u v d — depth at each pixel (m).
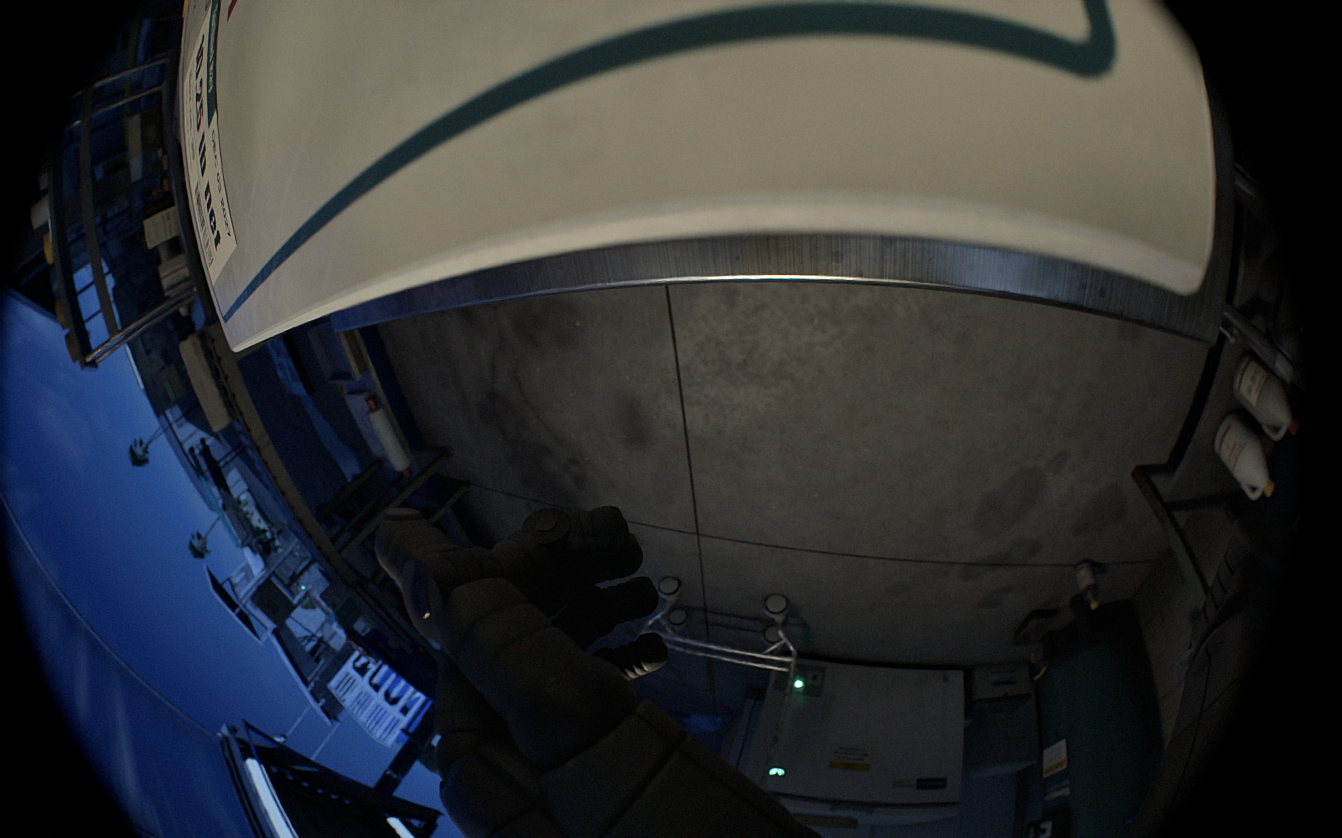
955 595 1.258
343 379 1.571
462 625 0.057
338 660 8.776
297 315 0.062
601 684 0.051
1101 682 0.597
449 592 0.061
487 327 1.448
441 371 1.712
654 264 0.179
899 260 0.135
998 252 0.112
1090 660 0.709
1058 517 0.896
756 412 1.207
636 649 0.120
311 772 1.461
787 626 1.761
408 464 1.783
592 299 1.213
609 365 1.326
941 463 1.027
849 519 1.279
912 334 0.888
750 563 1.594
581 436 1.562
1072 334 0.651
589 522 0.108
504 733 0.059
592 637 0.119
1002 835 0.765
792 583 1.569
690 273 0.175
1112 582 0.848
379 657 1.737
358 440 2.664
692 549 1.683
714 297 1.064
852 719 1.421
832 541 1.361
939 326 0.843
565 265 0.197
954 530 1.119
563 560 0.106
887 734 1.291
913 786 1.013
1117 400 0.631
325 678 8.155
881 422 1.052
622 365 1.306
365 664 9.725
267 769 1.188
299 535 1.470
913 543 1.219
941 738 1.158
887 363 0.958
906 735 1.249
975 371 0.850
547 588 0.111
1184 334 0.066
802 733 1.435
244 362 3.744
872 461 1.129
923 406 0.970
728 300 1.053
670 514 1.610
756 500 1.395
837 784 1.160
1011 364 0.788
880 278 0.142
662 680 2.791
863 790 1.092
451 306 0.245
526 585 0.095
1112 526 0.778
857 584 1.431
